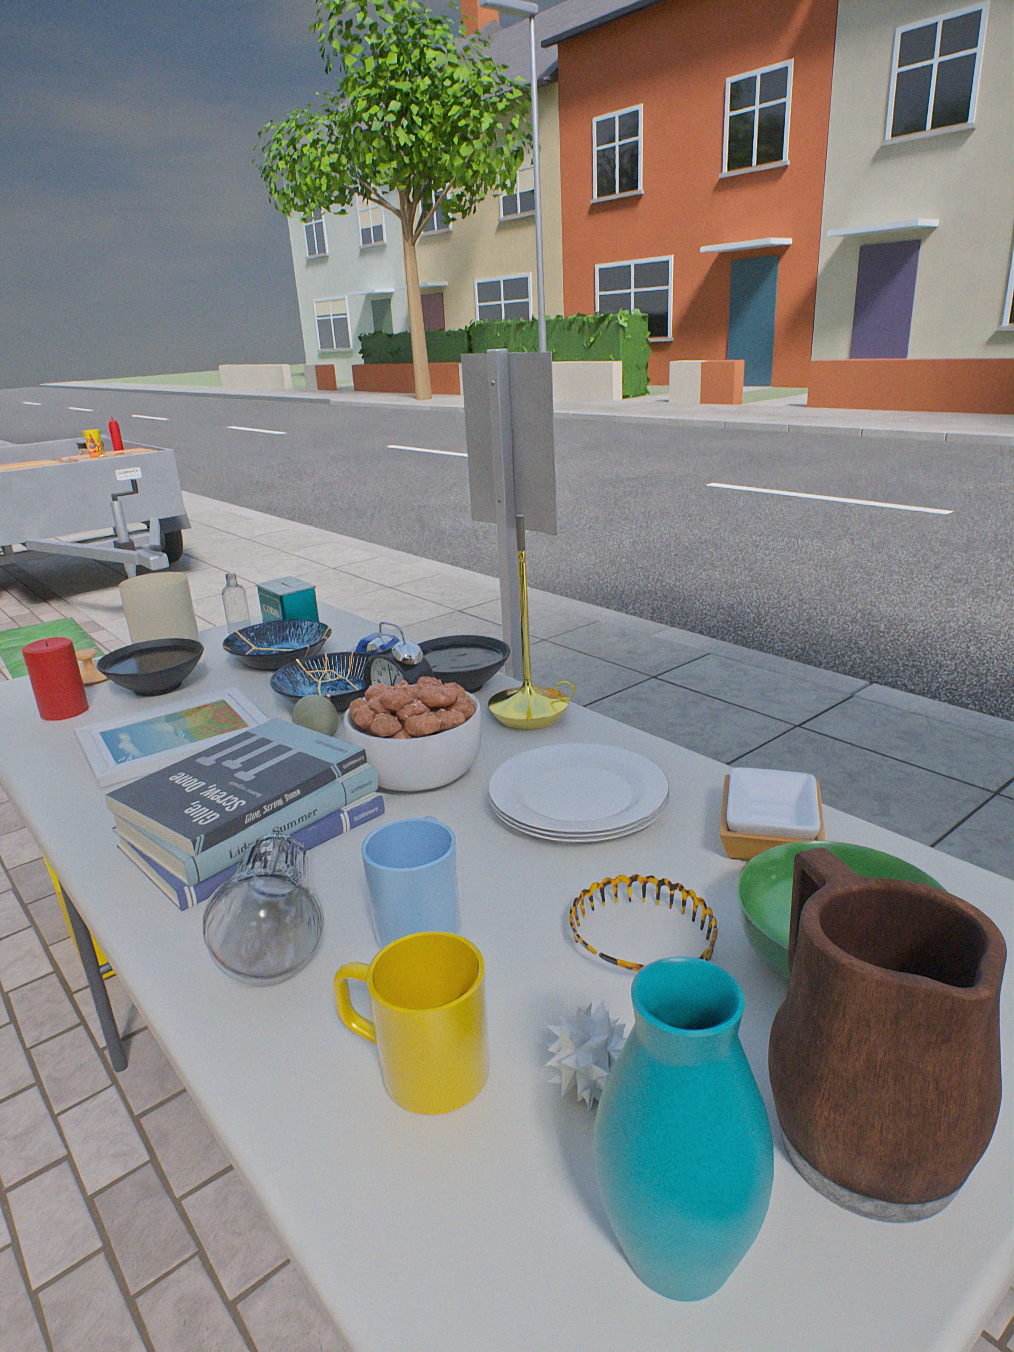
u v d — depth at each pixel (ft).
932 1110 1.521
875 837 2.891
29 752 3.861
